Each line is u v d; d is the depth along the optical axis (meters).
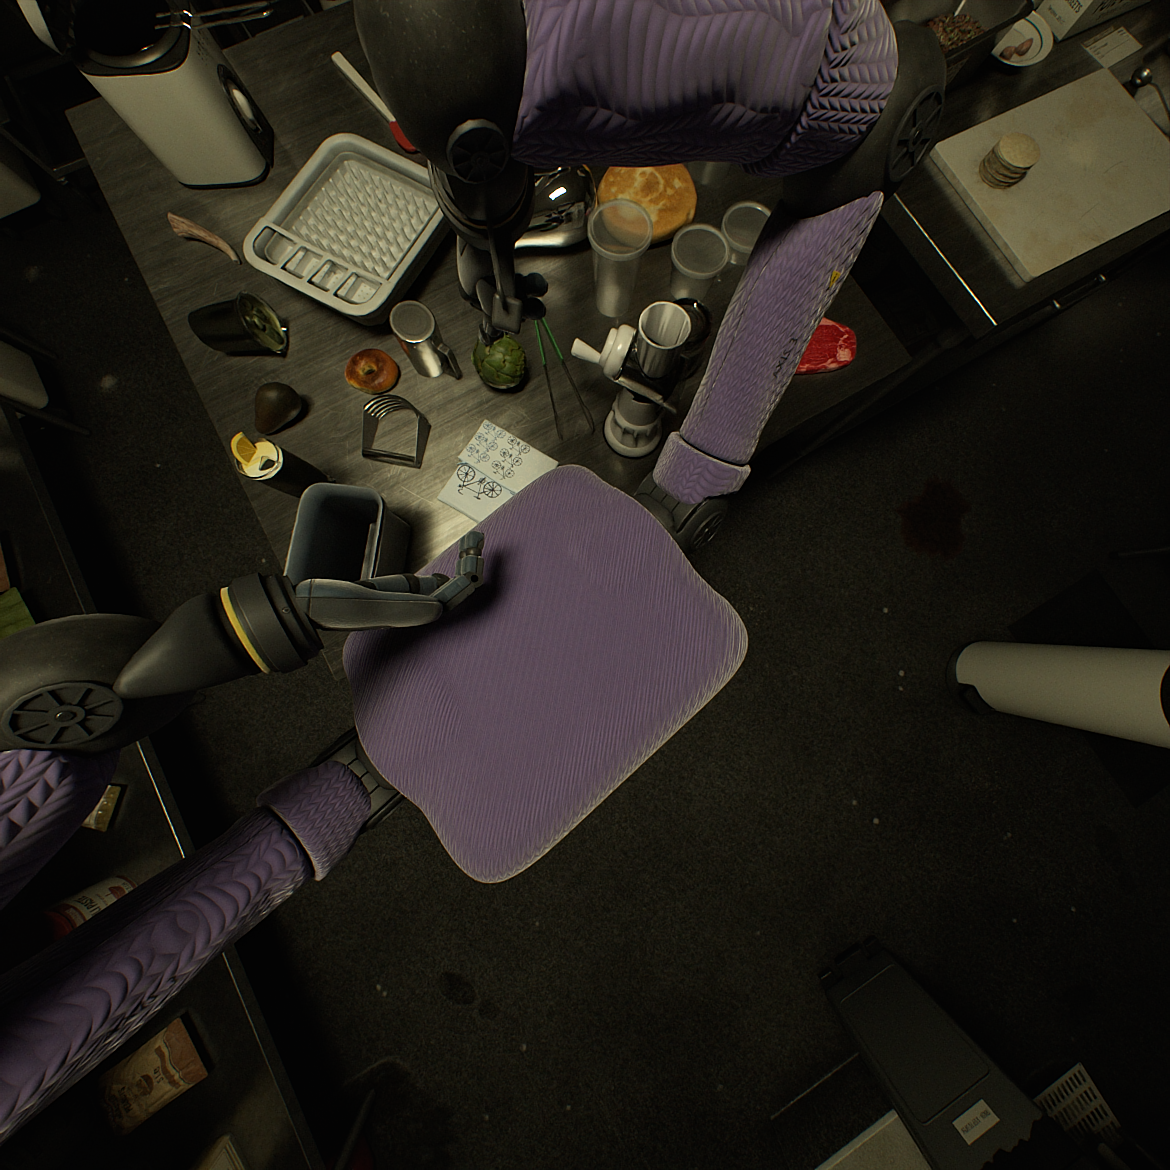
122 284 1.661
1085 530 1.607
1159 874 1.426
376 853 1.374
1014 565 1.579
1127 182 0.741
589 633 0.348
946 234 0.730
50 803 0.149
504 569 0.375
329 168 0.694
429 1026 1.304
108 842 1.126
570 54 0.141
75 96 1.765
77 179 1.728
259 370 0.702
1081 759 1.477
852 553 1.570
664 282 0.747
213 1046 1.062
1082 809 1.451
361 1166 1.196
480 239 0.218
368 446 0.677
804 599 1.539
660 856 1.394
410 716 0.336
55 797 0.150
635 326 0.732
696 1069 1.304
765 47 0.167
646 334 0.494
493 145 0.156
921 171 0.749
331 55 0.804
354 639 0.381
